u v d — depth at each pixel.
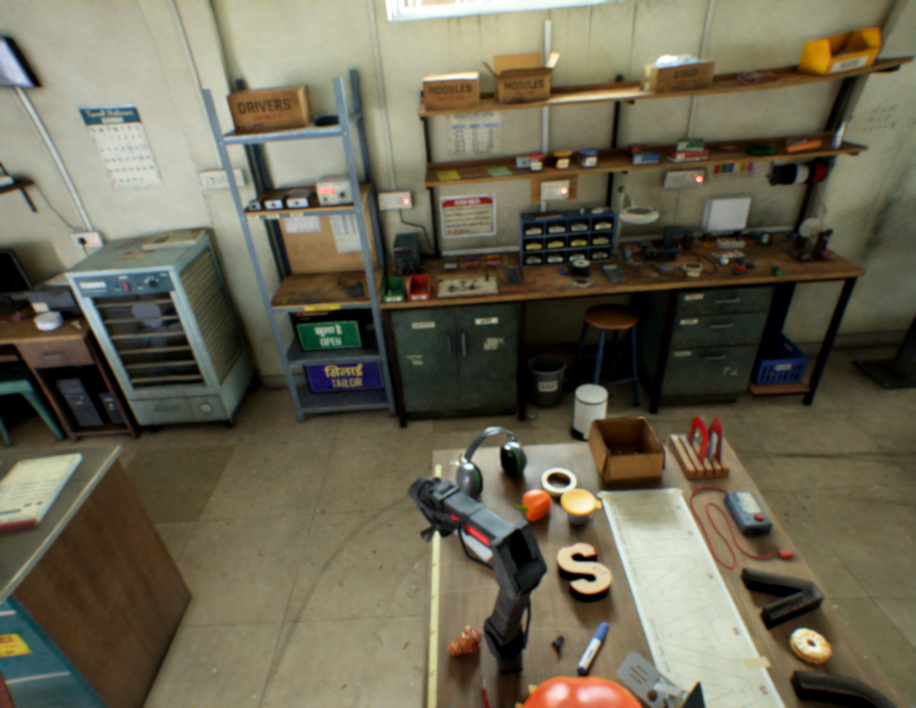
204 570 2.565
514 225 3.270
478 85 2.640
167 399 3.284
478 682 1.246
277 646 2.223
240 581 2.499
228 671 2.150
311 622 2.300
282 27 2.715
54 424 3.448
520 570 1.021
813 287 3.414
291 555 2.599
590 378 3.648
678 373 3.147
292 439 3.332
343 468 3.077
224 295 3.408
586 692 1.027
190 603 2.421
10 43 2.764
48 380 3.251
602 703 0.998
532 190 2.844
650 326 3.324
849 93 2.895
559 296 2.821
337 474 3.040
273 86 2.861
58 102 2.913
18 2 2.715
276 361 3.713
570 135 2.996
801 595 1.352
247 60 2.794
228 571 2.550
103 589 1.880
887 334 3.681
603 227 2.994
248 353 3.770
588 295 2.853
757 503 1.563
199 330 3.084
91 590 1.822
